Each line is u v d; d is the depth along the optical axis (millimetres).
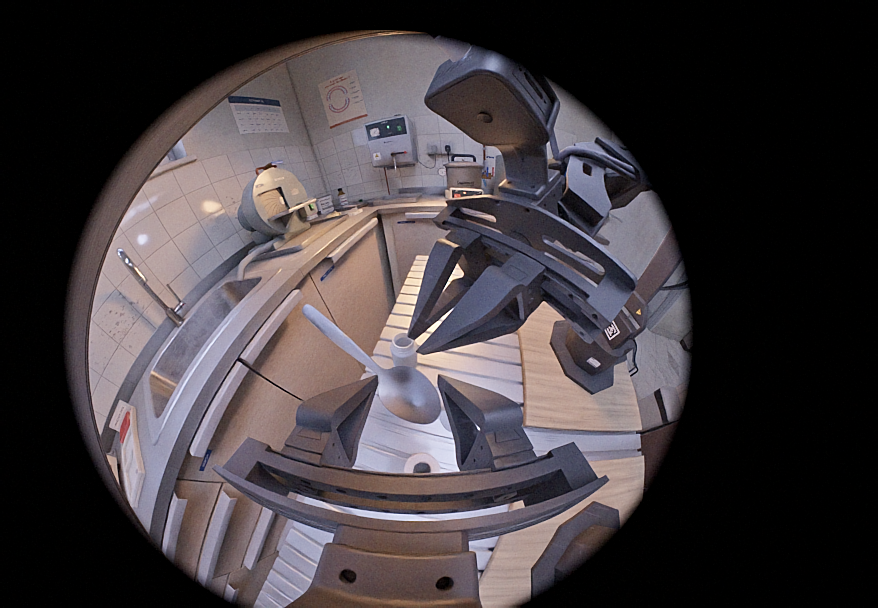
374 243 822
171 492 90
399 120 472
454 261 100
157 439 131
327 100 461
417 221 747
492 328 95
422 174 854
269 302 326
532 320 325
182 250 396
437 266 105
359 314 794
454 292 124
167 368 344
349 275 656
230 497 213
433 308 129
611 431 120
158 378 302
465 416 95
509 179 59
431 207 651
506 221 79
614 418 126
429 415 115
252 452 53
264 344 315
